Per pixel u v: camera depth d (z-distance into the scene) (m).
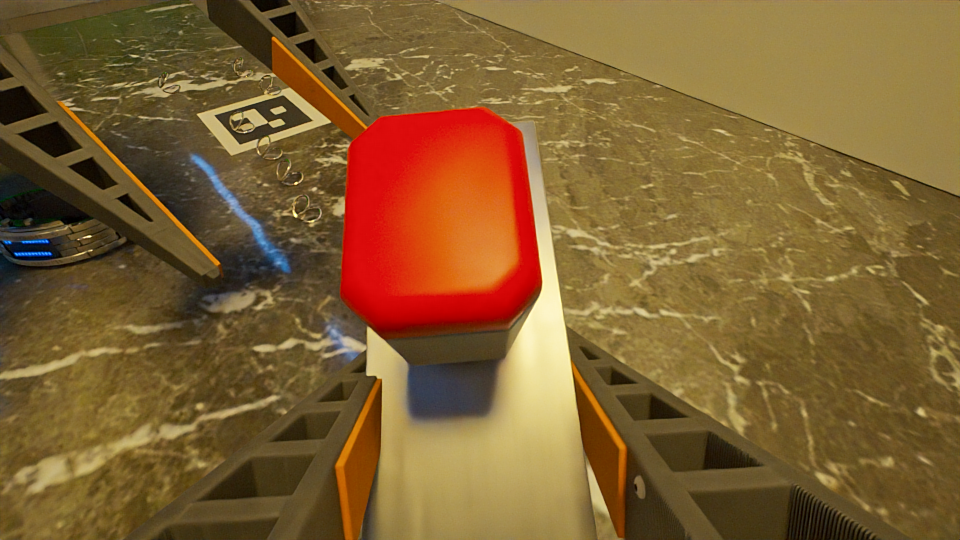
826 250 0.336
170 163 0.406
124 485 0.217
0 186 0.380
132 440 0.232
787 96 0.439
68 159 0.109
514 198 0.055
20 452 0.228
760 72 0.446
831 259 0.329
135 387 0.253
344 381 0.088
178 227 0.112
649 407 0.077
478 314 0.051
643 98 0.503
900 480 0.222
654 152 0.426
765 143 0.439
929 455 0.231
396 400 0.088
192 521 0.050
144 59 0.562
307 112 0.472
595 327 0.285
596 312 0.293
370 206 0.055
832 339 0.280
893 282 0.314
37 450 0.228
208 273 0.110
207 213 0.358
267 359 0.266
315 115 0.468
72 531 0.204
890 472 0.225
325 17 0.674
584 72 0.549
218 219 0.353
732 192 0.384
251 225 0.349
